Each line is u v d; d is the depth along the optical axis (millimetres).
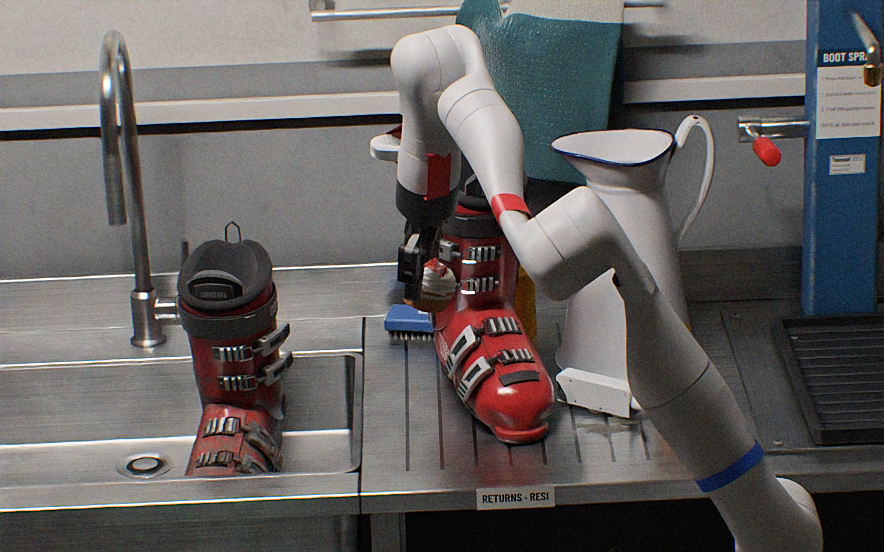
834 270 3524
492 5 3454
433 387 3431
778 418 3281
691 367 2633
